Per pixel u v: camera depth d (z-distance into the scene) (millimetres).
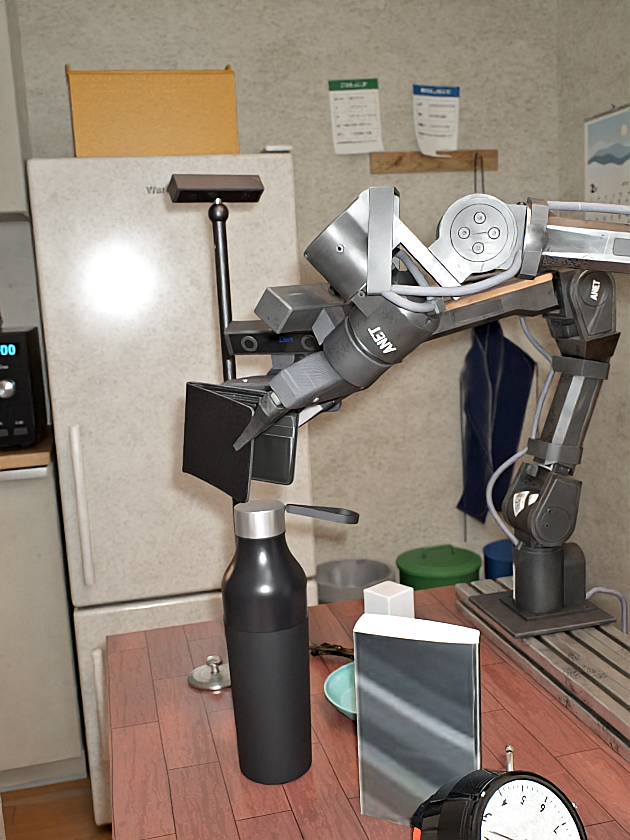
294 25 2469
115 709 1018
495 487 2797
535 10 2619
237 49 2444
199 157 1837
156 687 1068
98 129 1932
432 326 688
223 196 1144
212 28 2421
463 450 2723
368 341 693
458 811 624
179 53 2411
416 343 696
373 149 2561
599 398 2591
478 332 2651
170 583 1954
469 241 656
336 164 2552
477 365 2587
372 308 685
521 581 1110
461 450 2772
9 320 2407
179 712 1002
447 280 673
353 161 2562
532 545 1090
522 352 2701
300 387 697
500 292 1035
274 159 1870
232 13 2427
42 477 2050
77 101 1914
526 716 951
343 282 681
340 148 2539
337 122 2535
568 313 1051
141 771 885
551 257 664
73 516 1885
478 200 650
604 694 907
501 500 2810
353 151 2546
